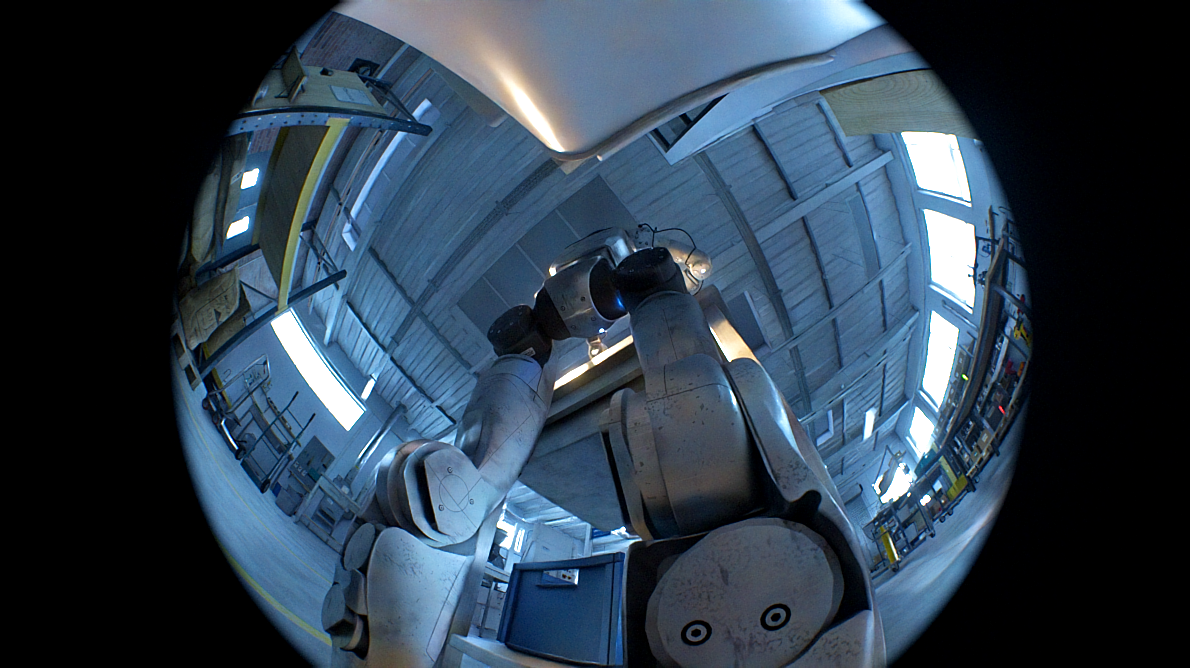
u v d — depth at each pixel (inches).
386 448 179.07
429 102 92.58
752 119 34.05
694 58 5.00
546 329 16.89
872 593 2.34
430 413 200.29
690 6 2.10
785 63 6.40
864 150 79.23
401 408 199.80
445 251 135.44
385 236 129.61
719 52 4.81
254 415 64.53
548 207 123.43
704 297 22.24
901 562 32.09
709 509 3.21
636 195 117.92
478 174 113.20
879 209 95.11
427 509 5.95
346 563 3.32
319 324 160.33
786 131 88.48
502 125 100.07
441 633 3.57
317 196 98.58
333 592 2.26
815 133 85.00
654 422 3.89
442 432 210.77
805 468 2.45
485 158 110.05
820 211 107.15
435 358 171.95
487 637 54.96
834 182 94.17
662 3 1.97
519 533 250.29
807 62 5.67
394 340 143.52
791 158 96.16
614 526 31.68
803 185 103.15
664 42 3.64
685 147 50.32
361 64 39.83
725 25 2.98
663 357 9.10
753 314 154.46
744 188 110.46
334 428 141.15
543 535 125.68
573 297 15.76
